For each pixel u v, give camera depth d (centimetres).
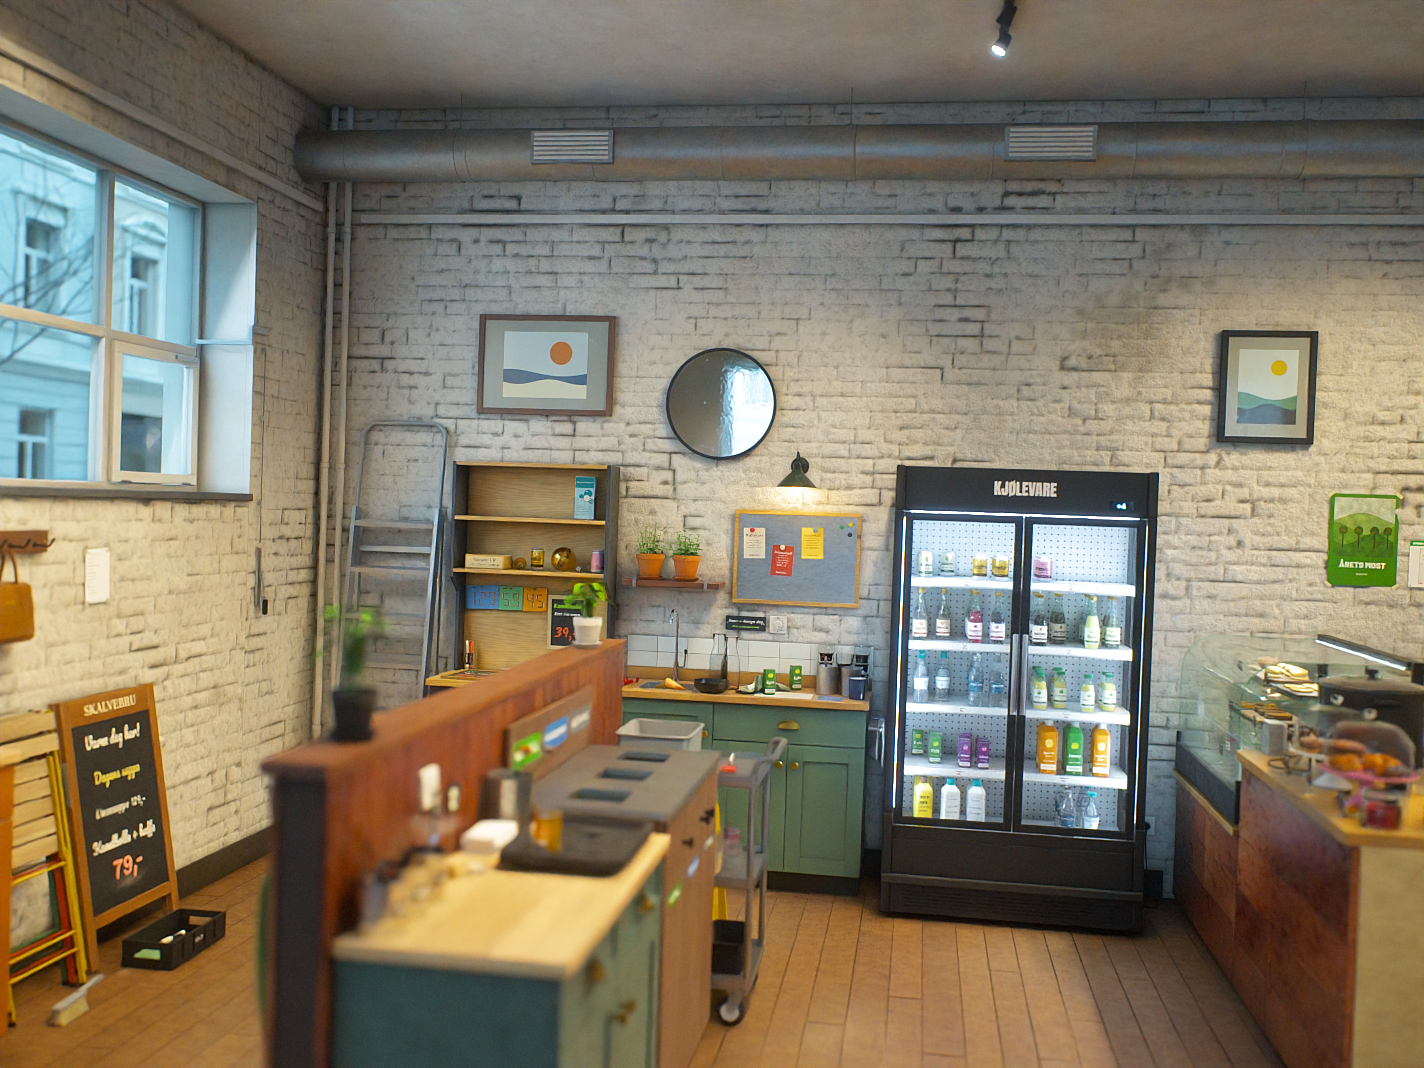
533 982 248.2
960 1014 464.3
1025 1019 461.8
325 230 677.5
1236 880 495.9
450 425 668.4
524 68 599.6
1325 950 386.8
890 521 635.2
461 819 324.5
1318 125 570.2
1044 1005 475.8
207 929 505.4
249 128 599.1
